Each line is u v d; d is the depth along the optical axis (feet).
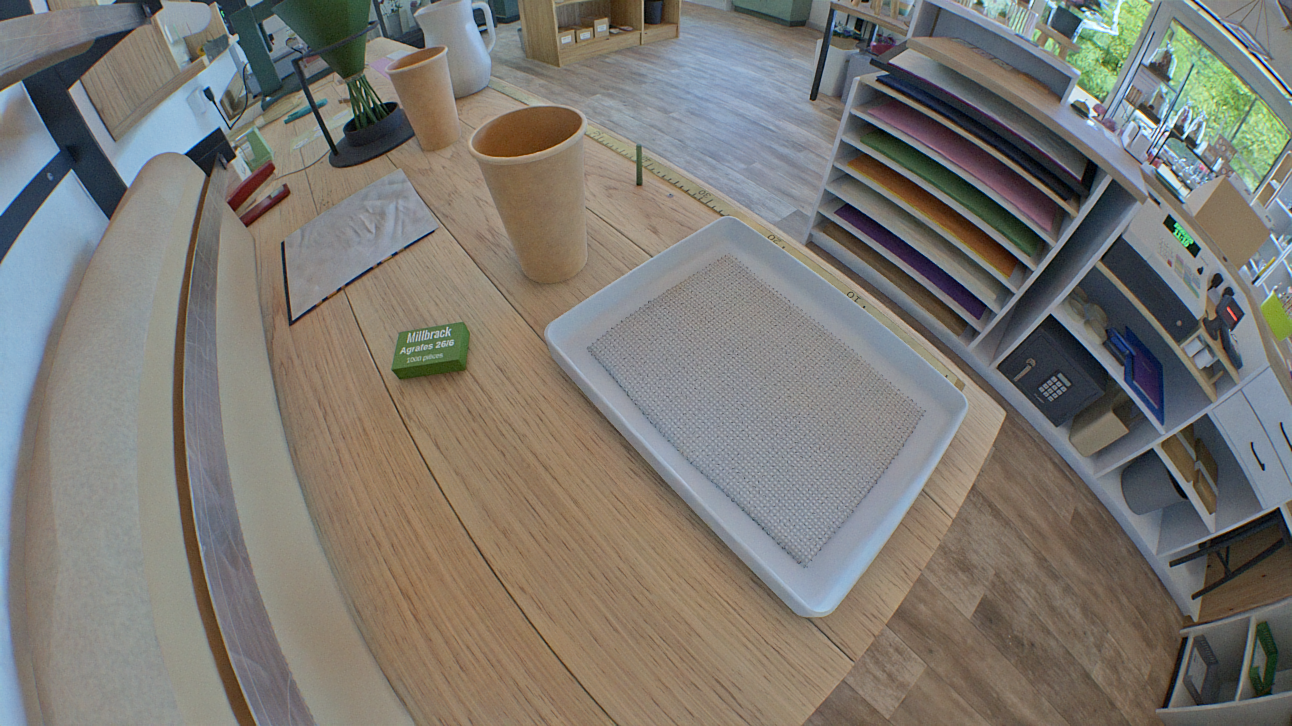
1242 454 1.616
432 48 1.394
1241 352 1.609
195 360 0.510
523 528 0.852
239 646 0.295
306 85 1.307
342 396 0.998
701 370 1.025
